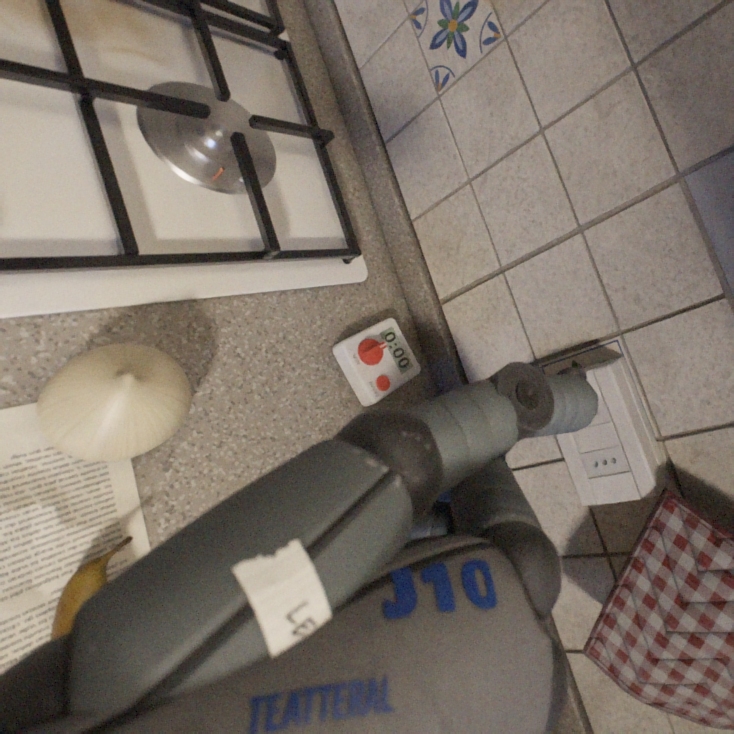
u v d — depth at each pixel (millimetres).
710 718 381
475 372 533
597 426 417
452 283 536
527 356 491
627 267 421
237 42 500
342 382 466
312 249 458
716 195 382
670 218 395
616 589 396
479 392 86
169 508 329
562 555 501
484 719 51
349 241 501
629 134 405
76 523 292
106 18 405
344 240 522
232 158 441
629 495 407
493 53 469
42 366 305
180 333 370
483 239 504
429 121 525
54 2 357
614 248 425
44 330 311
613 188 419
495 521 75
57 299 318
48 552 280
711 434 399
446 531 107
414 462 69
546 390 95
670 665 371
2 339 296
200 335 381
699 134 375
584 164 431
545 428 96
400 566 57
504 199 483
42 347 308
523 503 82
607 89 410
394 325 517
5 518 272
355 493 58
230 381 387
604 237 429
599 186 426
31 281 311
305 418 425
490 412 83
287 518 52
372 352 465
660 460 417
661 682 378
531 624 61
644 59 394
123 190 369
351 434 69
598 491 423
